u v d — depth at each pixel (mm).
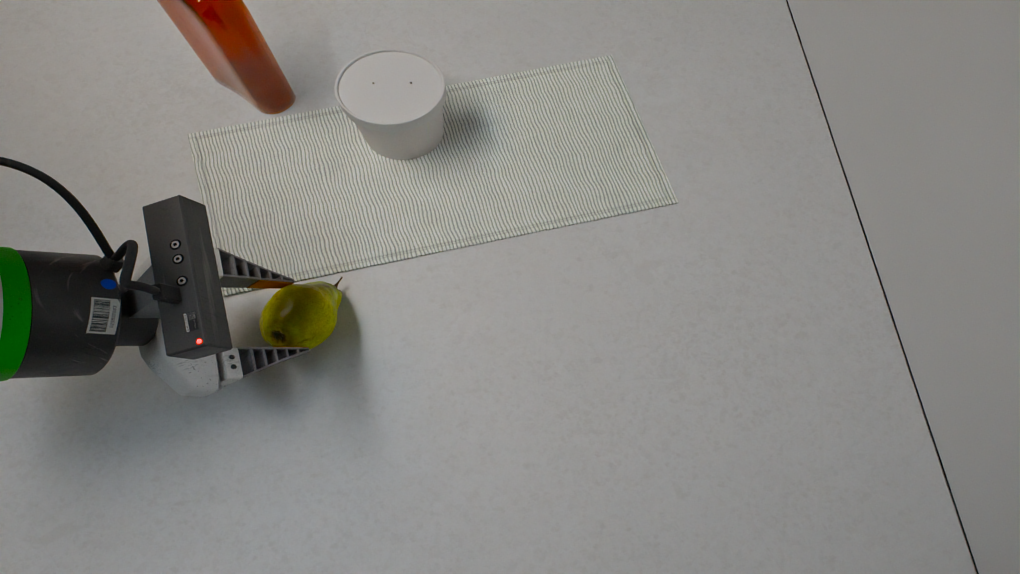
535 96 779
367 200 736
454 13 817
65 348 486
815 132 771
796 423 669
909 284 668
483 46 803
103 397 672
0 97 776
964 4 545
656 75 793
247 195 737
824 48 759
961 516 640
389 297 706
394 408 671
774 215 738
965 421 615
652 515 642
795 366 687
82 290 490
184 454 655
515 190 742
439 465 654
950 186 591
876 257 718
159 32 805
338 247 719
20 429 661
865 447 663
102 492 644
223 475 650
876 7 657
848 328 700
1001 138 527
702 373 684
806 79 793
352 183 743
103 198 738
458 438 662
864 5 676
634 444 662
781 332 698
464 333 695
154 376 679
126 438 660
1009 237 534
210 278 499
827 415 672
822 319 702
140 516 638
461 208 734
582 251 724
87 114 770
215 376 565
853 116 722
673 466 656
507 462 655
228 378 573
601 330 697
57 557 626
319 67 792
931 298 638
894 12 632
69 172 748
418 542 632
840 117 747
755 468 656
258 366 607
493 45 804
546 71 789
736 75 793
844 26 715
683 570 627
